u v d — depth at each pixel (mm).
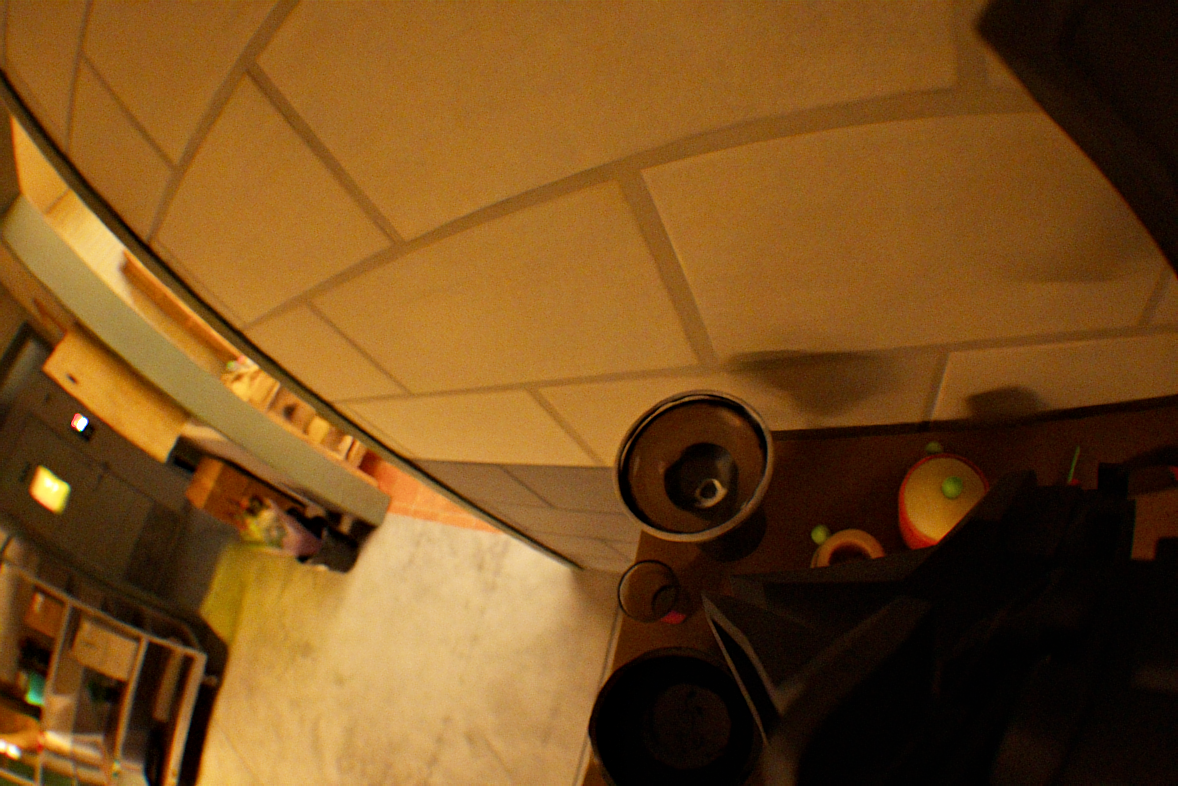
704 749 264
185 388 1215
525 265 329
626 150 232
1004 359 267
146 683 1611
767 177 223
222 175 297
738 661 96
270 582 2097
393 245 341
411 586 1646
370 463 2282
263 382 1642
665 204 256
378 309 423
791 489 382
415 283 375
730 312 318
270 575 2136
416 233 322
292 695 1529
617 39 179
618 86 201
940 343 281
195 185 312
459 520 1749
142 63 192
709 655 264
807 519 358
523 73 204
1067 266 184
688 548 395
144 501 3000
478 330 413
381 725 1288
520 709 1163
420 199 292
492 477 782
